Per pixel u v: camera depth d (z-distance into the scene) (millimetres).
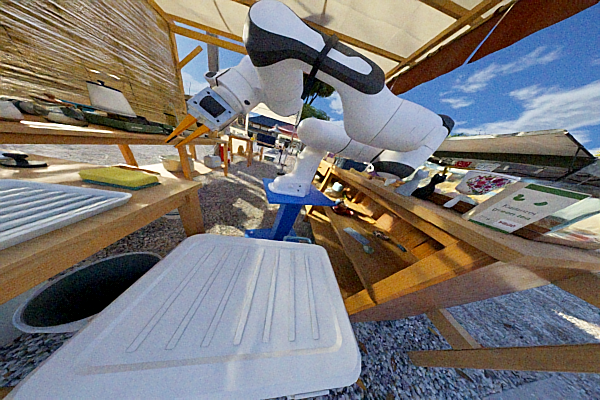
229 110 290
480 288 324
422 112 224
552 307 1099
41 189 202
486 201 271
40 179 235
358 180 580
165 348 151
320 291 260
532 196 220
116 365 135
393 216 854
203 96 263
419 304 414
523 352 347
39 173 249
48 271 155
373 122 241
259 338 178
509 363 360
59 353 133
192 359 149
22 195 186
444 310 522
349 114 245
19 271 128
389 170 336
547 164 2050
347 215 943
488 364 389
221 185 1754
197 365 145
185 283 215
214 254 278
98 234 181
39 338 394
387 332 634
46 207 177
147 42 1048
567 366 298
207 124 294
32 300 315
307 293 250
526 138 1791
